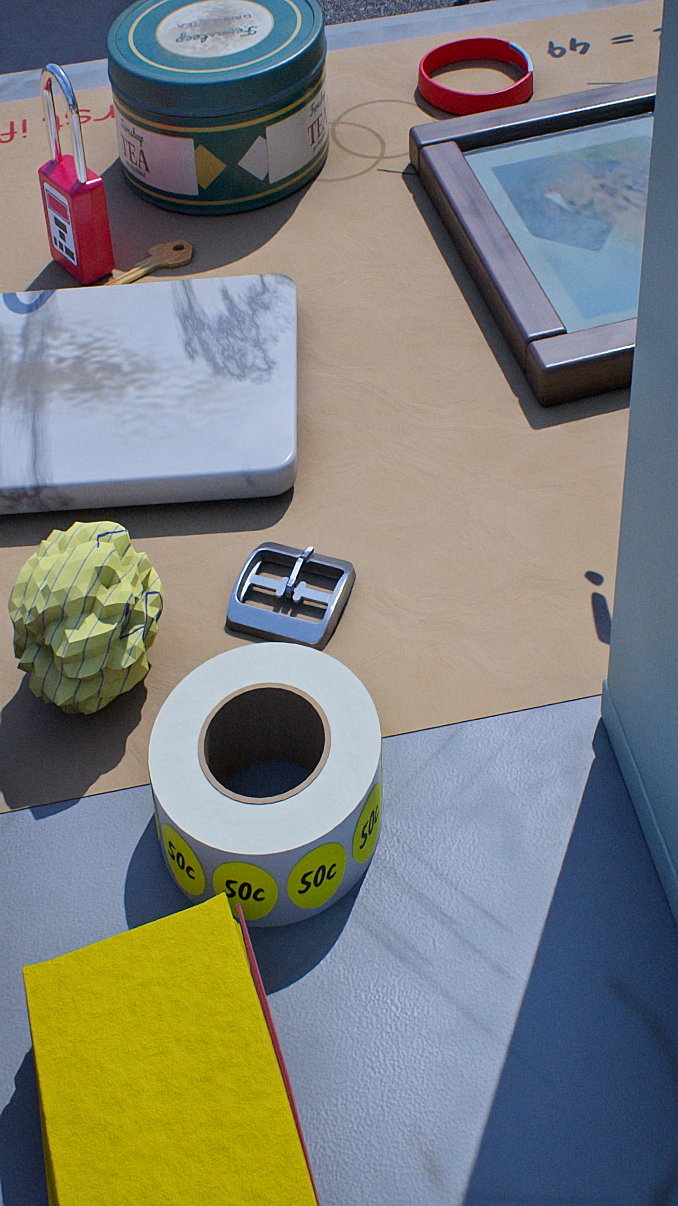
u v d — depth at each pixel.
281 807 0.446
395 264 0.716
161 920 0.419
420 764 0.494
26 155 0.825
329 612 0.537
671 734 0.424
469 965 0.438
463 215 0.708
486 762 0.492
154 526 0.590
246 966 0.407
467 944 0.443
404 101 0.838
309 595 0.549
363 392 0.644
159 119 0.739
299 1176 0.363
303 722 0.484
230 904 0.449
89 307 0.677
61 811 0.491
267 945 0.448
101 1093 0.383
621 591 0.460
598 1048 0.416
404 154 0.794
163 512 0.596
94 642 0.491
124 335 0.658
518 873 0.460
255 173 0.751
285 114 0.745
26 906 0.465
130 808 0.490
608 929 0.443
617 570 0.461
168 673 0.532
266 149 0.747
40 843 0.482
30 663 0.501
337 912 0.455
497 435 0.615
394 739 0.502
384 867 0.465
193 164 0.746
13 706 0.526
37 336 0.663
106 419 0.614
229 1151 0.369
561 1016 0.424
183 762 0.462
